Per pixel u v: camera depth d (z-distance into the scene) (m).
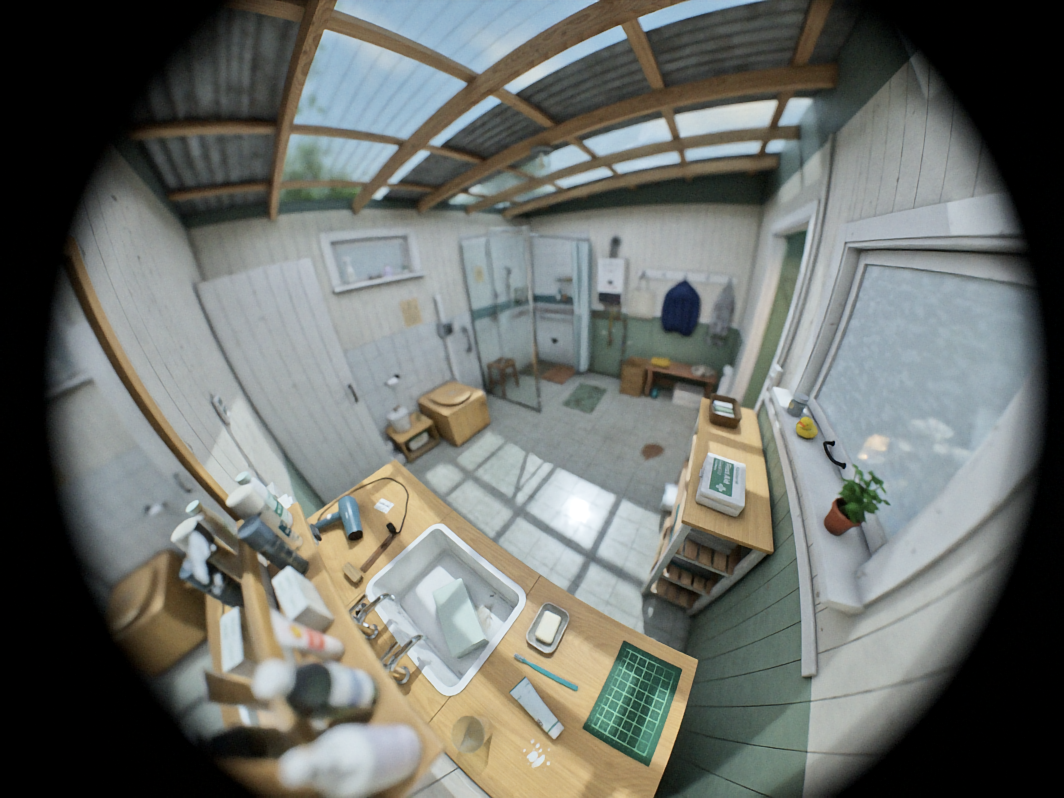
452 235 2.426
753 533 0.696
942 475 0.204
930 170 0.187
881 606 0.203
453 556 0.889
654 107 0.844
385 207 1.782
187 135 0.339
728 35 0.445
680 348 2.979
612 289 2.985
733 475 0.848
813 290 0.797
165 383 0.309
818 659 0.264
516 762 0.291
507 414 2.984
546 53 0.526
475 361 3.197
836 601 0.262
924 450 0.255
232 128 0.436
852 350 0.564
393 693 0.233
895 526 0.274
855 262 0.538
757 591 0.625
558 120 1.119
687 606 1.059
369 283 1.815
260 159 0.694
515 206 2.868
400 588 0.735
